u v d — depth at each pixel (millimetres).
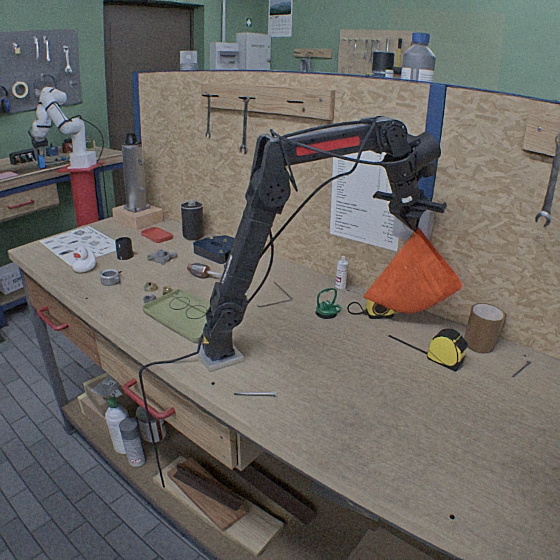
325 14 3712
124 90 3429
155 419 1518
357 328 1044
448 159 964
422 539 599
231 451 866
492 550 513
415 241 955
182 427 967
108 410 1442
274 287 1220
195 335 992
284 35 4059
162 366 888
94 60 2963
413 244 959
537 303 931
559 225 846
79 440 1726
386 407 798
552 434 711
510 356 940
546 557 489
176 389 917
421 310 1020
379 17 3415
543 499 583
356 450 701
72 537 1301
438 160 980
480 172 926
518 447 690
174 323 1033
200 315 1070
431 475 648
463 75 3168
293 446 709
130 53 3346
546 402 792
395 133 779
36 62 2604
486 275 994
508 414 768
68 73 2777
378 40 3450
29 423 1777
